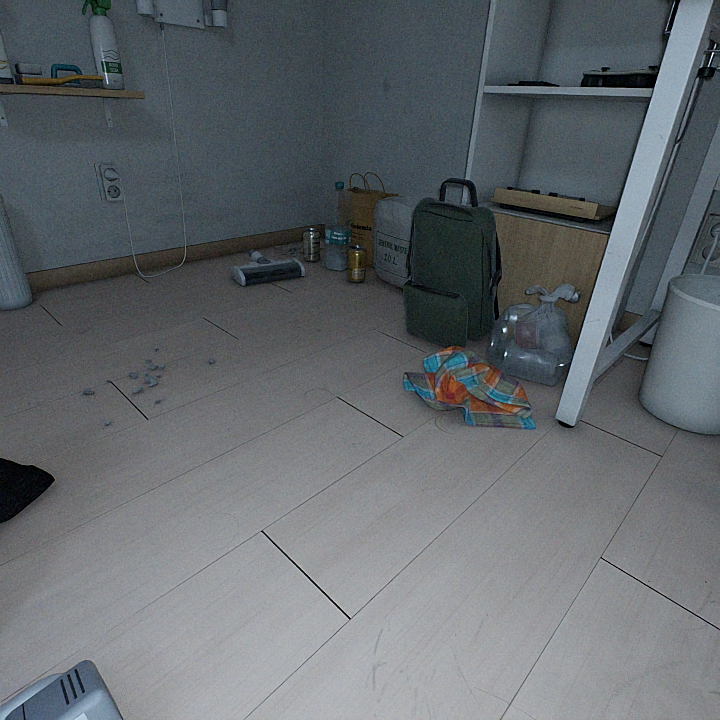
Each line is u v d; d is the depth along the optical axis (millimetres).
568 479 794
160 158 1548
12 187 1294
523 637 549
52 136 1316
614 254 760
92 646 516
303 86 1832
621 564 646
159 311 1334
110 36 1257
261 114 1748
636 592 608
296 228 2056
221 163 1707
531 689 499
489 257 1076
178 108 1531
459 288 1141
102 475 749
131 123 1448
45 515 673
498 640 544
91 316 1283
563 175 1340
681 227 1133
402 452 836
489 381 1006
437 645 536
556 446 873
